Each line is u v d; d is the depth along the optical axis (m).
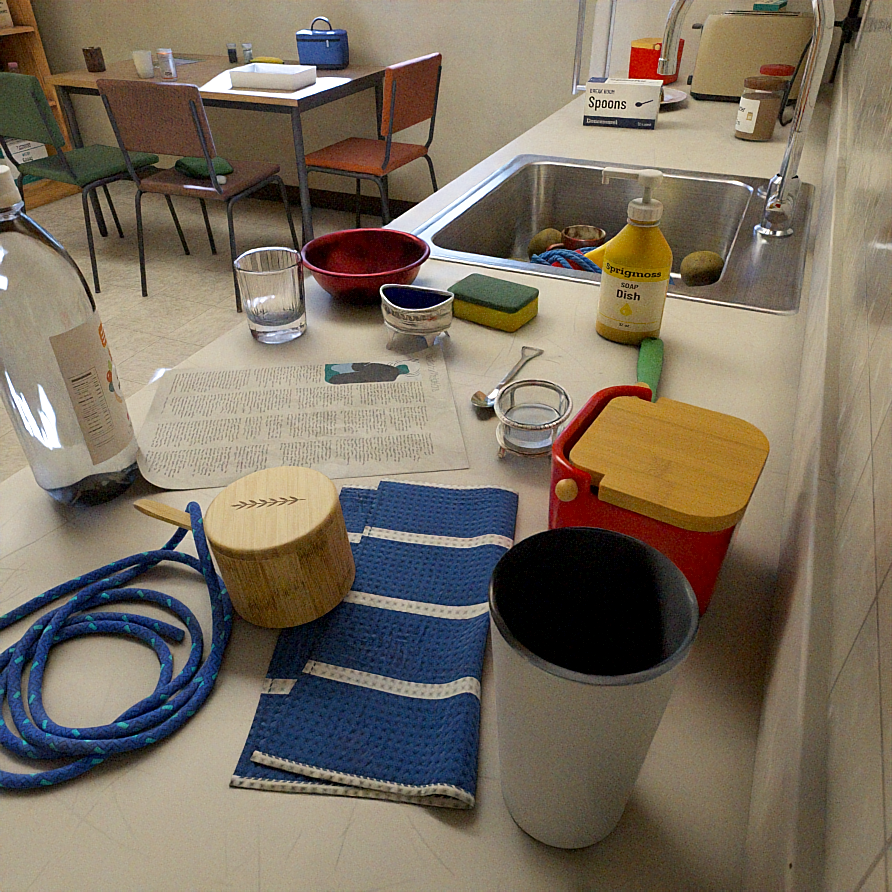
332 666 0.468
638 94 1.611
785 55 1.770
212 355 0.811
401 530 0.572
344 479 0.630
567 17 3.093
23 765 0.419
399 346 0.824
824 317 0.656
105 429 0.570
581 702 0.291
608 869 0.370
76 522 0.588
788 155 0.981
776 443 0.666
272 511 0.482
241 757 0.420
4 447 2.255
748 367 0.778
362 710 0.443
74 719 0.443
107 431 0.572
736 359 0.793
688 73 2.233
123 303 3.097
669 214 1.387
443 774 0.398
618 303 0.798
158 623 0.493
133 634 0.490
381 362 0.793
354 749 0.421
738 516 0.439
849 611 0.335
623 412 0.522
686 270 1.327
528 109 3.357
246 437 0.681
